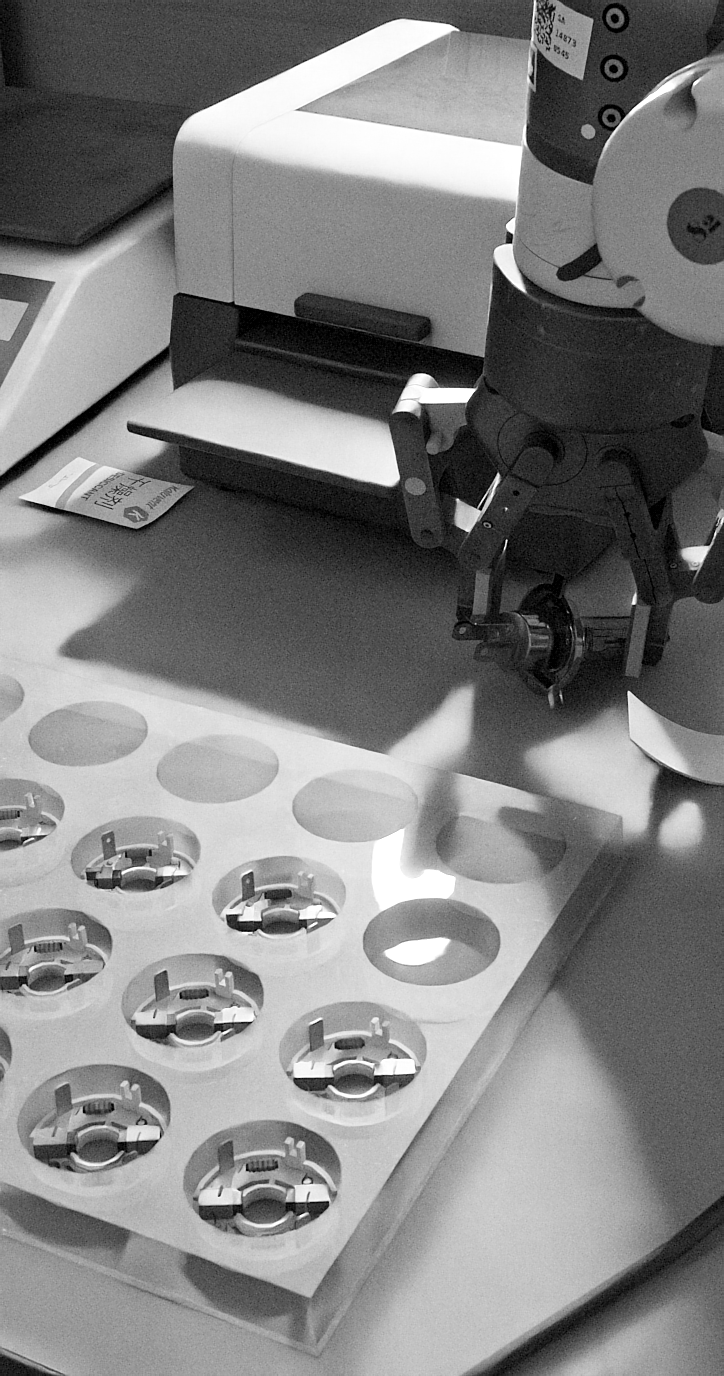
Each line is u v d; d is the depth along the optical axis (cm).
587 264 62.4
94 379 98.1
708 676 78.8
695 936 65.8
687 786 72.7
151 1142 57.3
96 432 98.7
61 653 81.5
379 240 82.2
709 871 68.6
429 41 95.3
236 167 84.5
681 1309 53.2
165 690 79.0
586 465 70.8
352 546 88.4
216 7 123.6
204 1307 53.6
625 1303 53.4
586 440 70.1
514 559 85.2
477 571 75.4
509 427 70.7
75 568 87.4
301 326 88.5
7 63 132.8
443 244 80.7
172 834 68.8
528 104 62.5
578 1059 61.1
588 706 77.3
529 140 63.0
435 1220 55.9
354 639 81.8
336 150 82.7
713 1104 59.4
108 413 100.5
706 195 46.0
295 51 122.6
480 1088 60.1
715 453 69.8
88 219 97.6
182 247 87.5
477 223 79.6
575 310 64.1
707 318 47.5
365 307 83.3
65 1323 53.3
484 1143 58.3
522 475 70.8
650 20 57.5
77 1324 53.3
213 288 87.6
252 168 84.1
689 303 47.5
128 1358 52.3
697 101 45.2
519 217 64.9
